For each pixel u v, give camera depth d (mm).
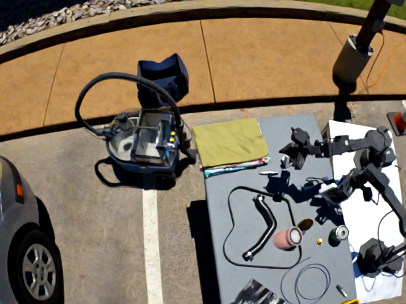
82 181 1897
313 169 1161
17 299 1024
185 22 2526
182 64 1959
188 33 2445
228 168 1144
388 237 1102
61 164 1953
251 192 1116
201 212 1816
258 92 2133
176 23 2520
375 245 1046
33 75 2263
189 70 2228
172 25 2505
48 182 1884
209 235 1748
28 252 1250
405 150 2032
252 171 1157
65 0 2608
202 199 1856
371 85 2212
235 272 973
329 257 987
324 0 2825
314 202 1094
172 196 1863
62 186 1874
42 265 1361
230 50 2340
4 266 965
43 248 1423
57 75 2243
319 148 879
